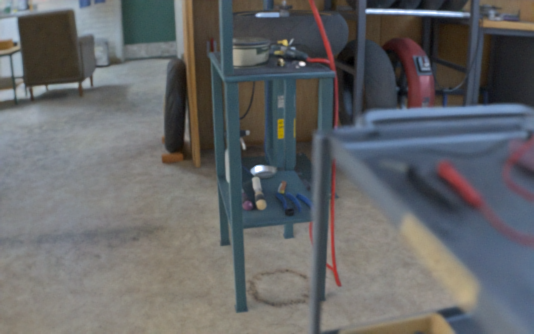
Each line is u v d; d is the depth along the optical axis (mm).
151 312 1623
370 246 2031
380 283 1779
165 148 3012
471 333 753
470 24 2589
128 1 6563
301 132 3262
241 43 1396
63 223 2220
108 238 2097
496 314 285
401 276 1817
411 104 2616
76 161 3003
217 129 1862
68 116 4043
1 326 1493
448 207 466
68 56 4480
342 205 2399
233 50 1412
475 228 425
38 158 3067
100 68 6328
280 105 2419
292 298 1705
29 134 3583
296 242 2071
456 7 2559
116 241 2073
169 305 1663
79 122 3853
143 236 2118
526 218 440
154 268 1881
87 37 4789
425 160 587
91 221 2244
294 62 1423
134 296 1706
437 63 3020
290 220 1585
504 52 3200
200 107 3057
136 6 6614
